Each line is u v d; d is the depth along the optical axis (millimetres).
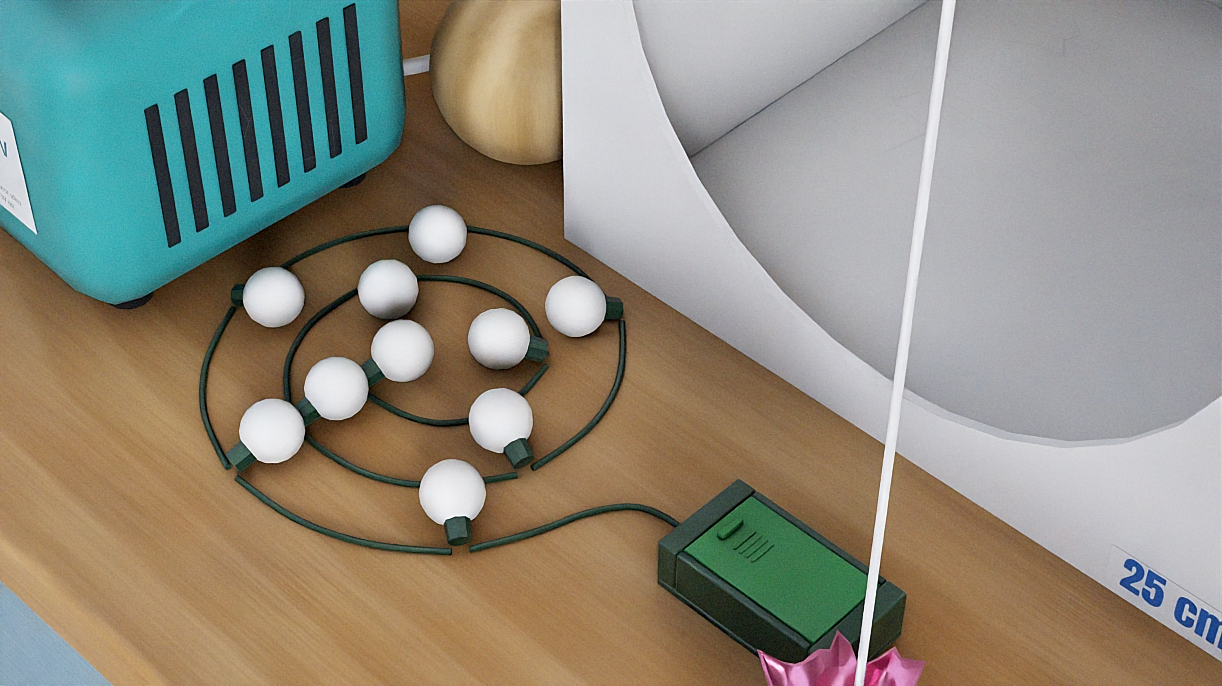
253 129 764
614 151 771
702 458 740
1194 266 805
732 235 751
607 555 708
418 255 805
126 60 711
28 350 777
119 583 699
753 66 853
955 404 753
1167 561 672
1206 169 846
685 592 689
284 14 748
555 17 805
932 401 754
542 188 843
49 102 709
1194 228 821
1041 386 759
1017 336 778
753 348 771
